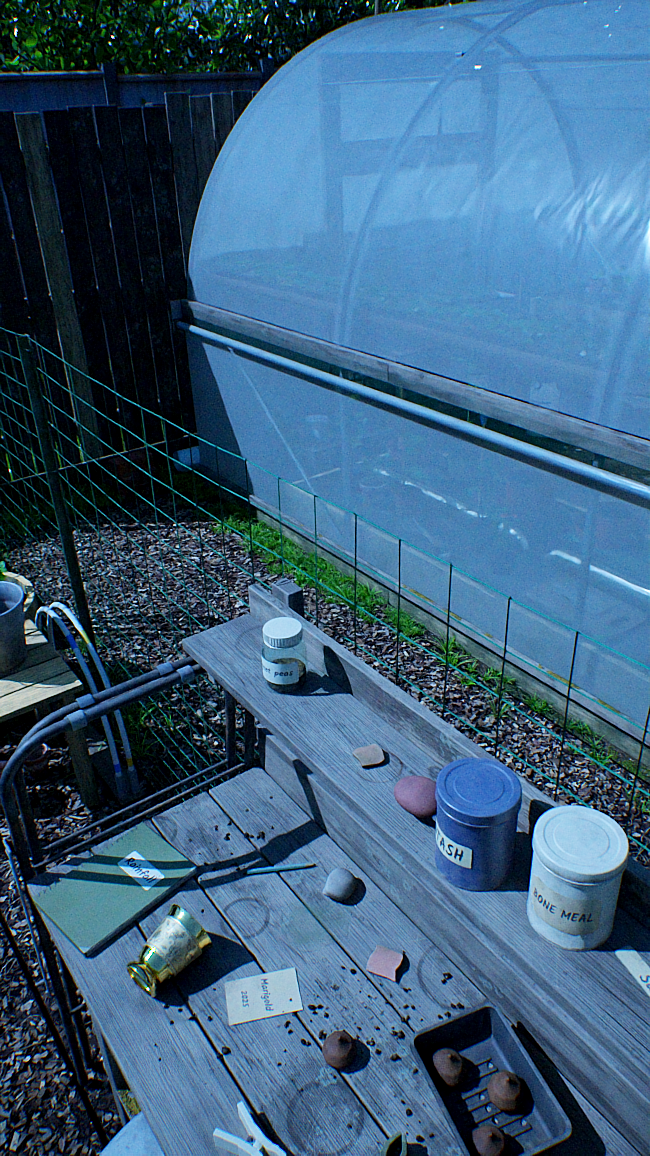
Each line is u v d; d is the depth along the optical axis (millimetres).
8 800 1242
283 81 6611
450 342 2896
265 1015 1138
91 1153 1714
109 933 1248
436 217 5378
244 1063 1084
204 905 1300
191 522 4264
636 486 2258
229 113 4350
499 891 887
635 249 5488
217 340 3884
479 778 879
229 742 1532
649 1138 957
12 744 2832
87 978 1199
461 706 2899
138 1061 1092
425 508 3090
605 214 5274
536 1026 1077
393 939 1234
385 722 1134
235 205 4560
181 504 4454
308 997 1160
